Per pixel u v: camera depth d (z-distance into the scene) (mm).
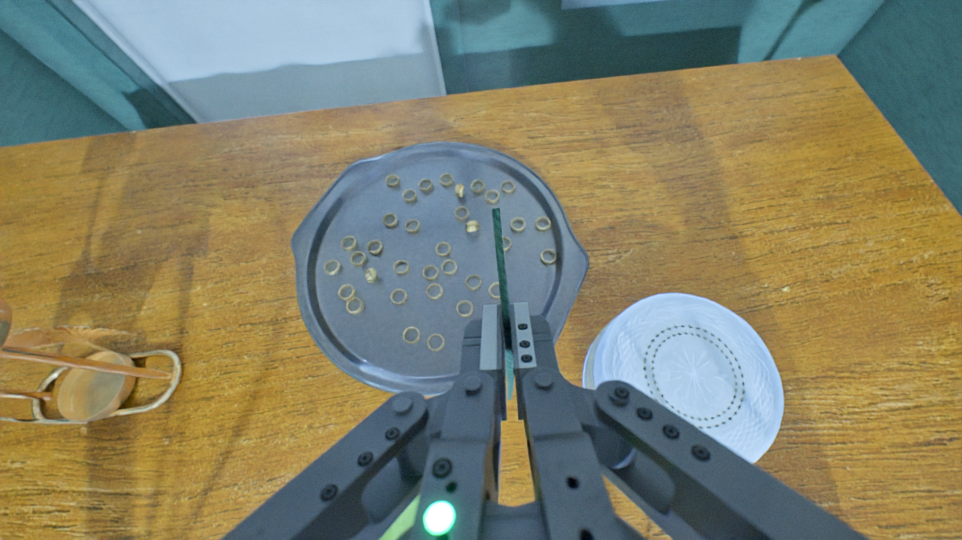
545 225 510
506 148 576
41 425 429
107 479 400
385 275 490
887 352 414
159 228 545
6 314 271
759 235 487
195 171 590
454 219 522
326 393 428
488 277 480
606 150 563
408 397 94
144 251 528
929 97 835
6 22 818
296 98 1149
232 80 1076
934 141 833
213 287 497
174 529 376
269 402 427
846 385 402
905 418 384
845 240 477
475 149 559
